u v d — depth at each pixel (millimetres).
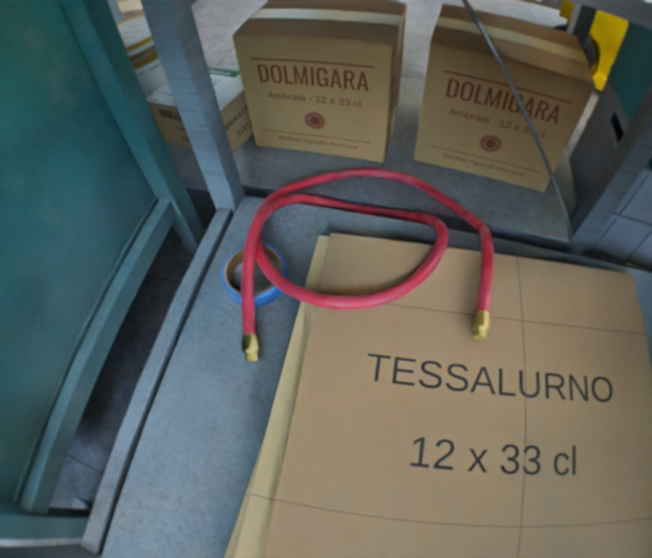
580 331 439
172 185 624
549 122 545
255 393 464
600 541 305
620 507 321
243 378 474
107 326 530
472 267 496
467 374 423
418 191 676
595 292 466
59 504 533
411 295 479
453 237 571
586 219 550
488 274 462
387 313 468
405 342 448
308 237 583
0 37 276
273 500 369
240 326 512
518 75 502
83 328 519
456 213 621
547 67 477
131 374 665
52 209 425
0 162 330
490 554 318
